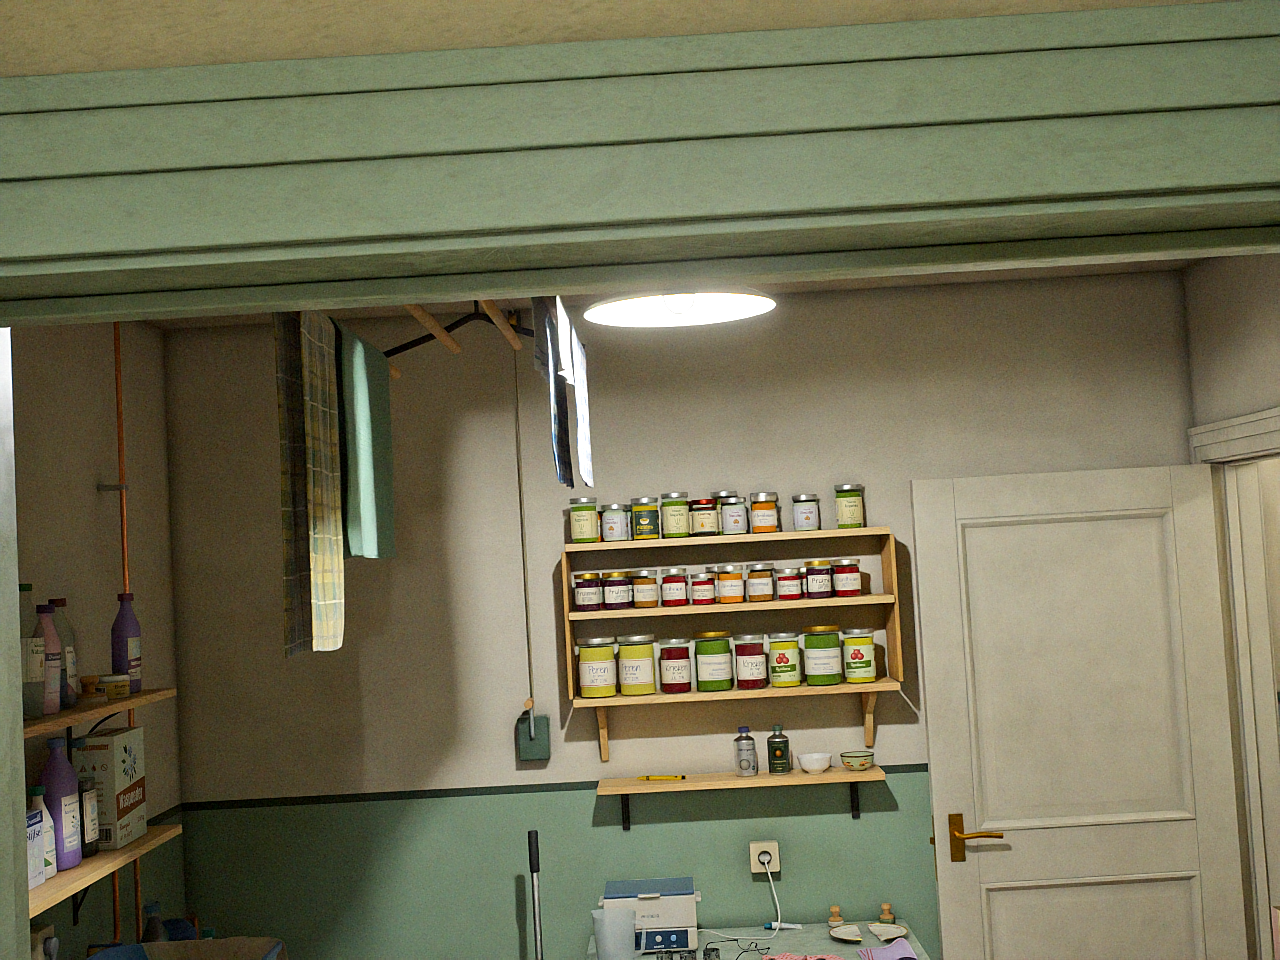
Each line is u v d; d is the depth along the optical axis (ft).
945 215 2.667
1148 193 2.662
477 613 14.253
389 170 2.655
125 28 2.719
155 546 13.902
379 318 14.421
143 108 2.650
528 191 2.648
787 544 14.227
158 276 2.773
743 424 14.295
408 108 2.641
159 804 13.619
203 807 14.208
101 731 11.343
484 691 14.213
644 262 2.897
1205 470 13.759
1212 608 13.691
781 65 2.624
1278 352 12.169
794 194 2.638
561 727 14.181
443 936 14.102
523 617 14.242
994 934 13.538
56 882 9.783
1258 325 12.542
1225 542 13.883
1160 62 2.617
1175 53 2.617
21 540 11.029
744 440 14.287
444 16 2.708
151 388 14.038
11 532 3.110
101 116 2.651
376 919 14.123
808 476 14.256
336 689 14.243
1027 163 2.633
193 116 2.648
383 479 9.919
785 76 2.630
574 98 2.635
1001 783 13.594
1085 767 13.613
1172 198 2.660
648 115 2.631
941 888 13.519
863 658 13.518
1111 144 2.631
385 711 14.223
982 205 2.667
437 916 14.112
